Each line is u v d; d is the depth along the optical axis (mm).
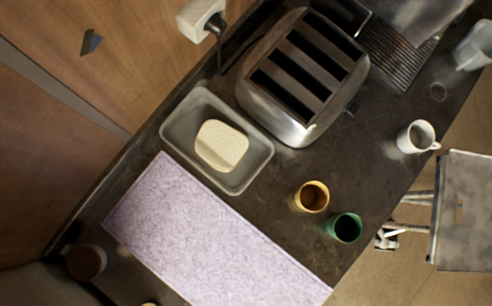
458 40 1105
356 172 1050
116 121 786
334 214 1036
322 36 887
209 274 1005
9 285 713
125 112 795
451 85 1087
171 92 955
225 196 1033
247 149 1048
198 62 965
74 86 544
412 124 978
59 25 414
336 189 1043
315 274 1018
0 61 362
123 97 732
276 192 1038
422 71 1088
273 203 1035
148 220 1017
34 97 470
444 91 1084
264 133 1053
